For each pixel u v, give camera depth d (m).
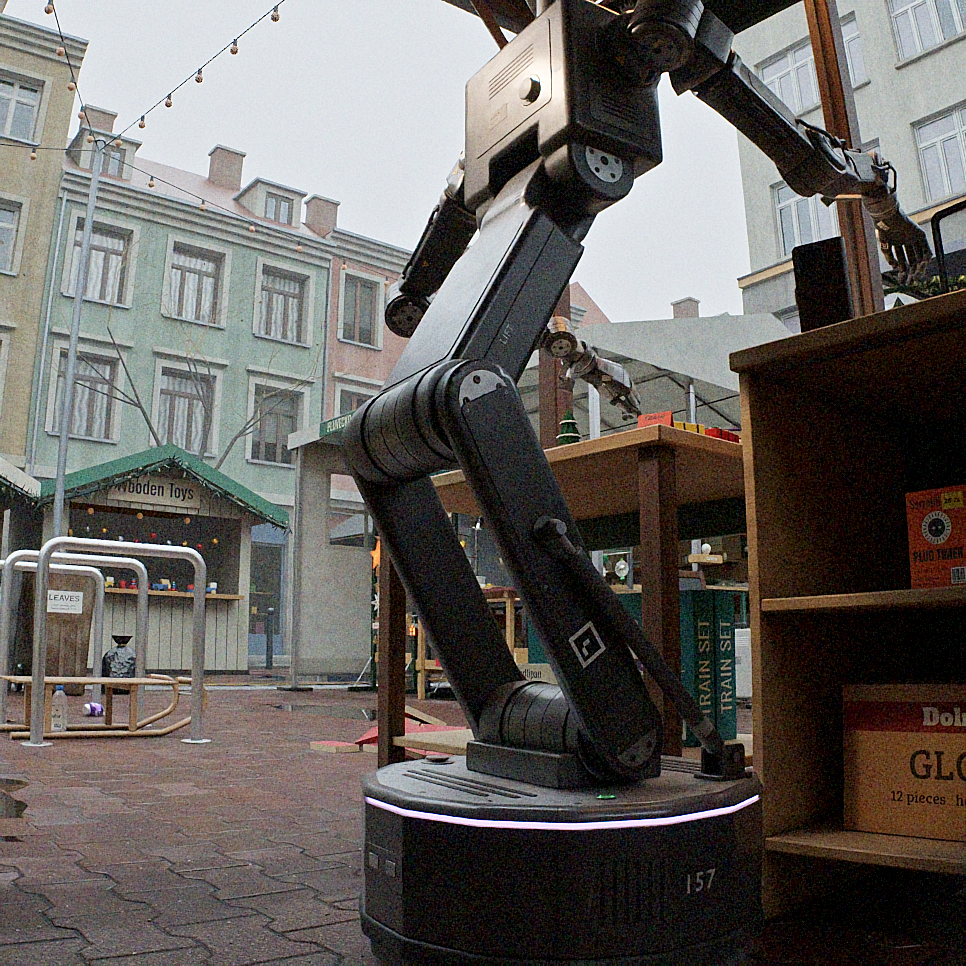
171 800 2.231
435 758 1.255
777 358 1.310
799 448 1.438
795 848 1.204
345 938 1.194
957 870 1.020
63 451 7.431
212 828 1.914
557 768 1.032
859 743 1.261
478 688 1.239
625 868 0.896
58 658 6.023
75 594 6.142
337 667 8.185
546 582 1.008
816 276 1.320
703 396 8.190
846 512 1.515
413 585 1.213
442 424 0.995
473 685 1.235
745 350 1.354
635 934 0.886
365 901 1.040
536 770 1.067
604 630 1.041
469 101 1.397
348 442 1.175
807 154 1.258
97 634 4.752
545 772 1.051
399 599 1.982
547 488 1.028
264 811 2.144
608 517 2.232
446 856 0.936
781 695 1.316
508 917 0.894
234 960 1.082
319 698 6.794
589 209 1.218
